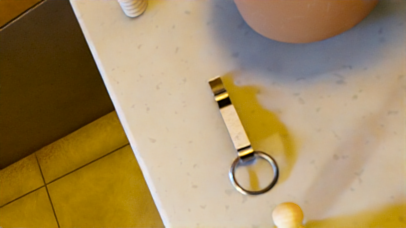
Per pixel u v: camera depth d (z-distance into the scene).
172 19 0.354
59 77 0.923
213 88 0.324
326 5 0.248
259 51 0.317
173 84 0.342
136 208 1.039
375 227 0.263
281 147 0.297
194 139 0.325
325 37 0.293
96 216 1.081
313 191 0.282
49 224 1.136
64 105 1.029
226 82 0.323
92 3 0.393
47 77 0.910
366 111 0.278
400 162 0.264
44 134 1.128
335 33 0.290
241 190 0.299
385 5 0.285
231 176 0.301
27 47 0.808
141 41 0.363
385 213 0.262
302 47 0.304
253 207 0.297
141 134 0.345
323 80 0.293
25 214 1.176
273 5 0.259
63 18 0.767
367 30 0.287
